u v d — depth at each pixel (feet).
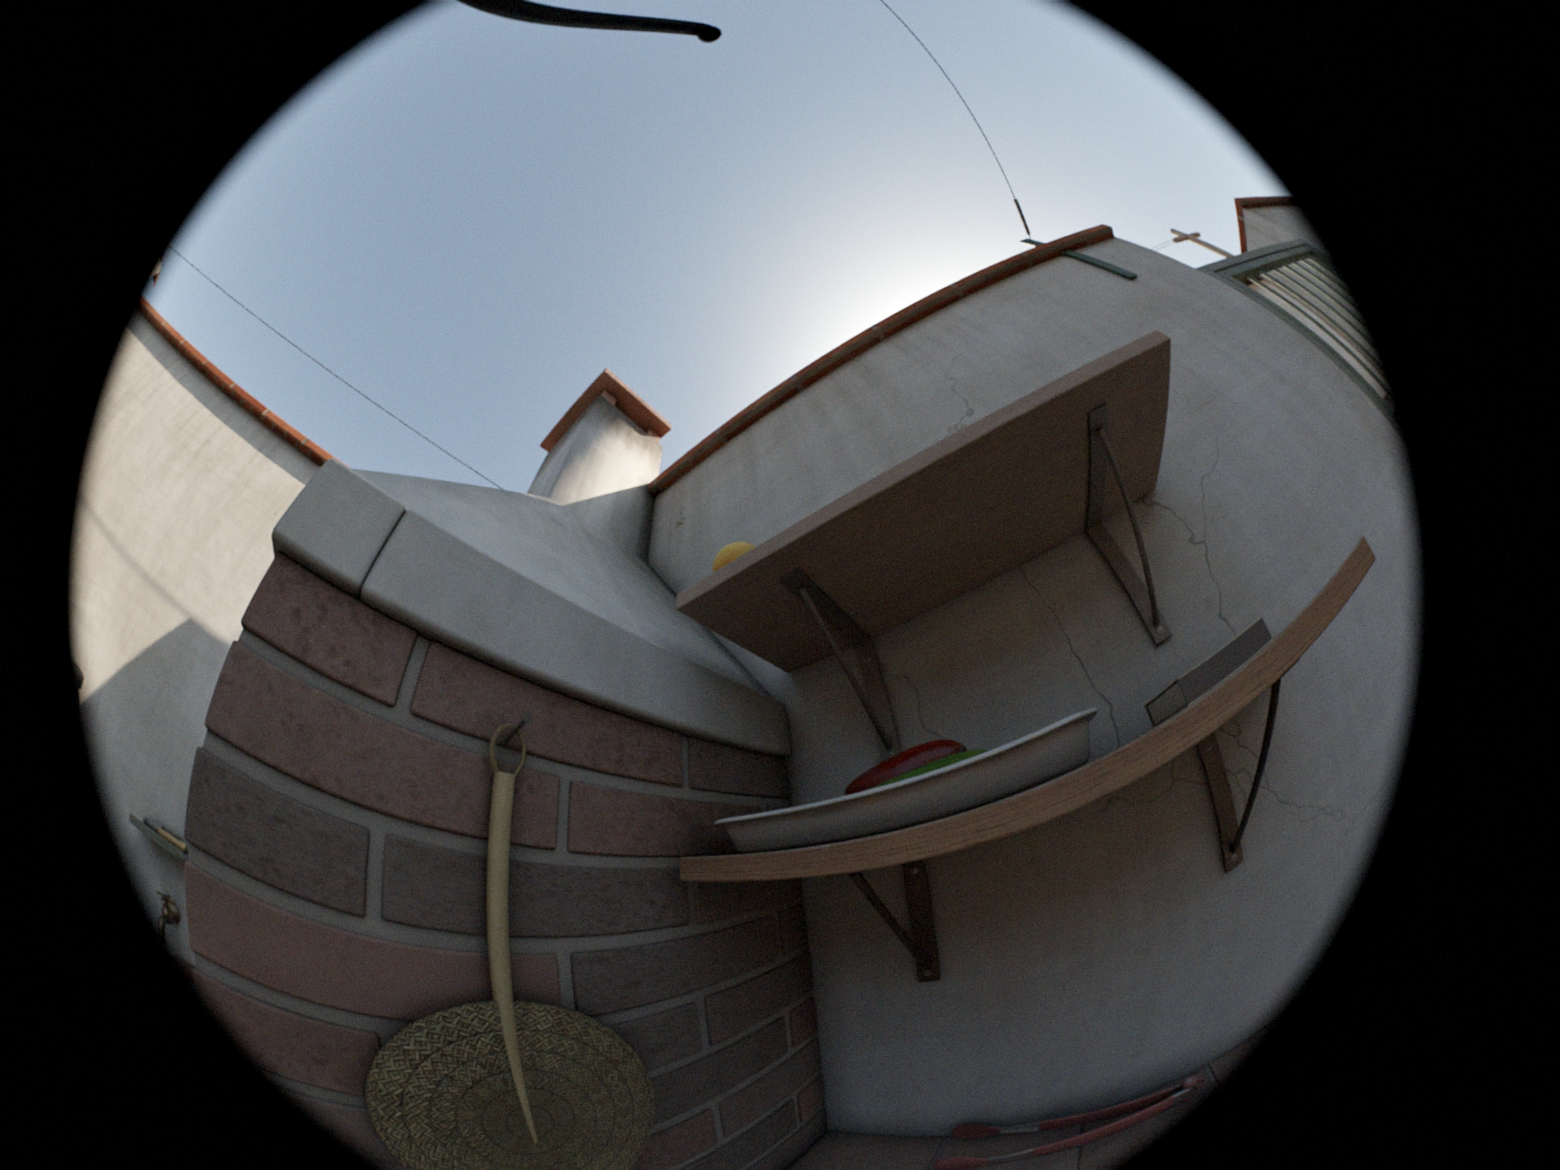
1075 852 0.747
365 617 0.534
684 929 0.809
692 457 3.391
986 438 0.837
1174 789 0.596
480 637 0.734
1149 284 1.030
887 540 1.131
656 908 0.782
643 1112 0.311
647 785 0.987
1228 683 0.283
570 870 0.676
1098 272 1.359
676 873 0.892
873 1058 0.683
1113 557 1.015
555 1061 0.317
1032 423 0.788
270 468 1.787
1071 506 1.034
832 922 1.120
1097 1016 0.341
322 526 0.461
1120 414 0.719
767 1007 0.800
